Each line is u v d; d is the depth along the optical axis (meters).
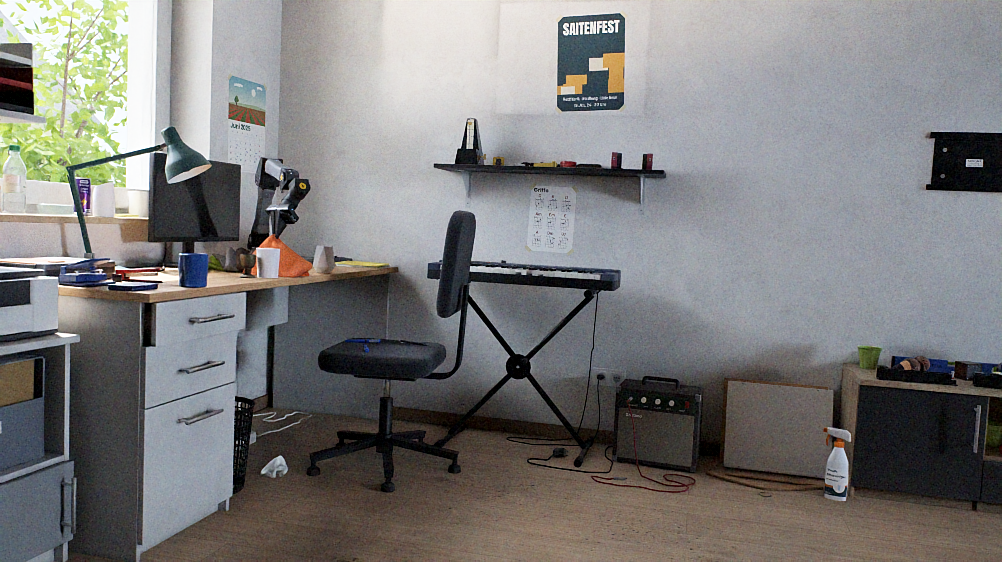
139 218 2.919
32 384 2.027
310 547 2.274
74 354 2.133
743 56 3.307
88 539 2.154
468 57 3.607
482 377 3.672
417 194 3.705
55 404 2.081
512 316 3.620
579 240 3.523
